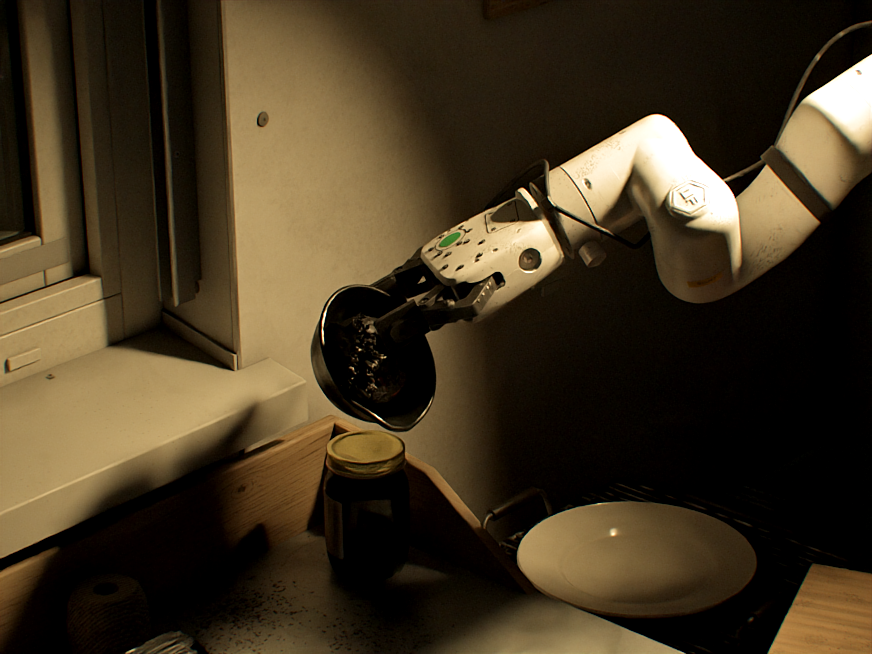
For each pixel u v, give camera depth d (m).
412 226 2.147
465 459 2.310
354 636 1.894
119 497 1.862
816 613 1.907
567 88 2.284
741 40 2.514
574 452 2.465
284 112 1.969
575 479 2.480
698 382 2.631
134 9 1.935
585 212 1.815
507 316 2.304
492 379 2.311
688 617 2.073
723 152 2.545
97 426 1.893
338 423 2.071
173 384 1.970
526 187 2.272
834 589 1.947
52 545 1.844
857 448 2.688
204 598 1.959
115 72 1.937
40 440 1.862
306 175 2.012
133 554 1.909
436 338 2.221
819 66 2.661
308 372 2.083
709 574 2.136
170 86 1.915
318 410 2.108
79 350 1.987
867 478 2.691
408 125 2.104
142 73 1.961
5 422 1.879
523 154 2.254
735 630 2.053
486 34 2.160
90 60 1.912
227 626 1.912
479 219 1.858
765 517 2.256
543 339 2.364
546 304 2.352
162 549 1.936
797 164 1.855
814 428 2.884
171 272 2.000
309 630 1.905
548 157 2.288
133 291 2.020
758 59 2.552
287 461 2.034
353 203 2.072
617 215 1.825
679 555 2.176
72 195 1.967
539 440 2.406
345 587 1.976
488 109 2.192
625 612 2.043
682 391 2.608
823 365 2.859
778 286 2.719
